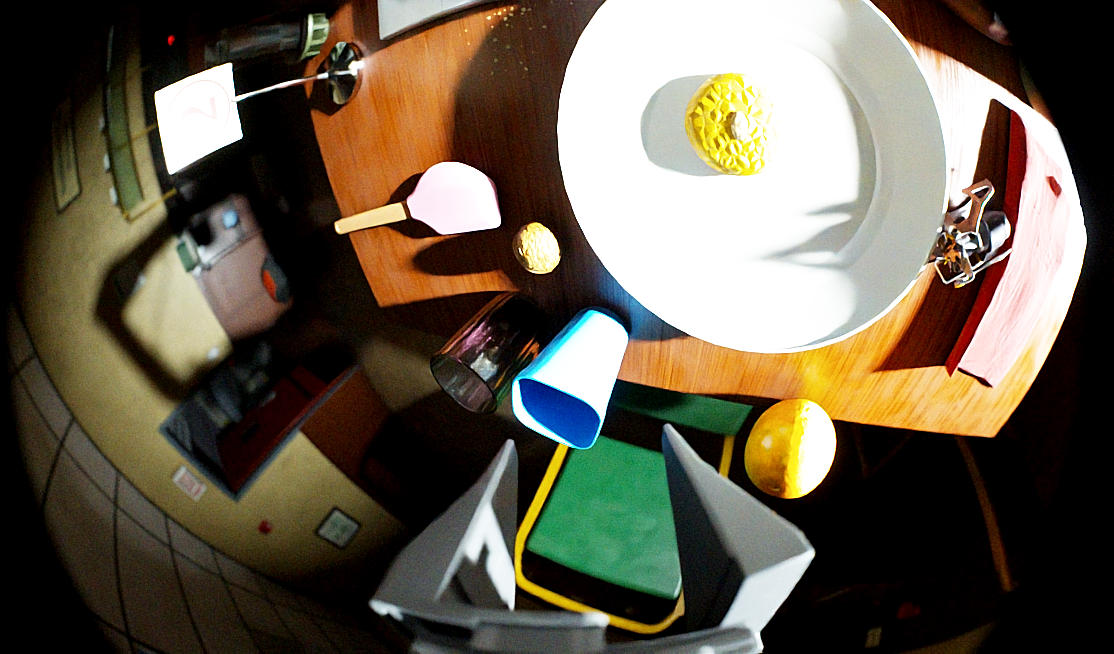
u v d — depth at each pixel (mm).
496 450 2577
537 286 280
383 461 3495
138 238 855
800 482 162
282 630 1160
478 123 207
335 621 2073
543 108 182
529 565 1834
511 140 206
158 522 767
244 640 663
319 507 2607
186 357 1385
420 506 4160
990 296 58
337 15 171
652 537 543
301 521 2364
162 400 1147
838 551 643
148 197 855
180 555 772
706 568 69
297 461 2408
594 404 181
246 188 1654
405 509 3872
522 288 289
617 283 241
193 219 1283
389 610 52
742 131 124
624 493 626
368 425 3266
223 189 1250
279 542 2054
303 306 3085
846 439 919
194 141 111
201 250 1118
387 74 204
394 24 160
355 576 2952
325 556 2579
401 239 327
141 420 924
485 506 91
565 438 225
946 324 104
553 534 584
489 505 94
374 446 3360
